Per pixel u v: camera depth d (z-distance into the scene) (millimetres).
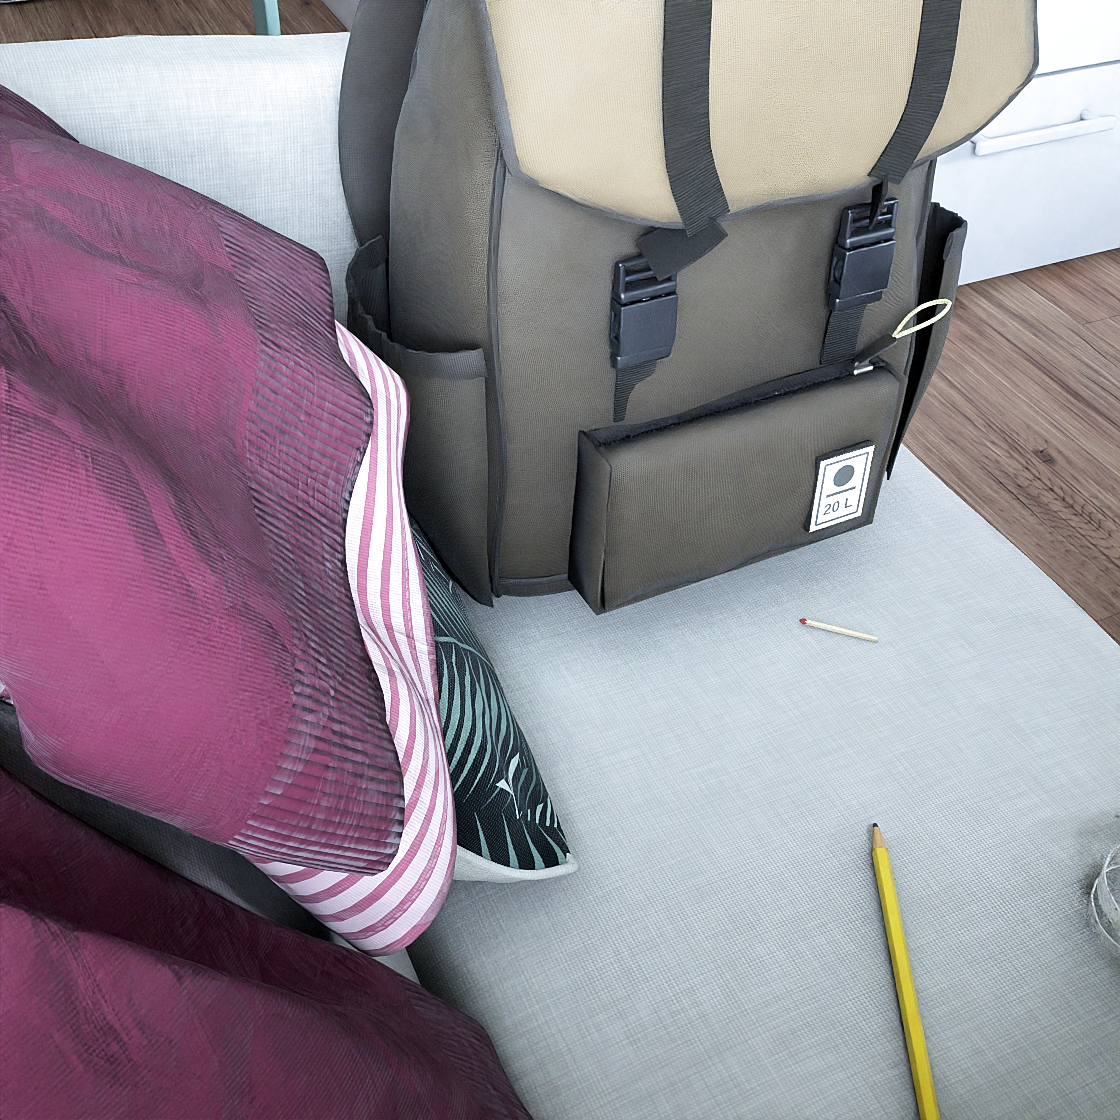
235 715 356
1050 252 1863
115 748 342
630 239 594
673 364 640
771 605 740
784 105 554
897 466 849
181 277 401
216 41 782
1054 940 578
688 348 639
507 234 577
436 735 485
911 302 712
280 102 765
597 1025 548
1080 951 573
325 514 439
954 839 619
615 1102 525
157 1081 305
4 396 309
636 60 520
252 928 418
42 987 287
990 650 717
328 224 807
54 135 434
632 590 685
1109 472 1542
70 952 295
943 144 605
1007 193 1756
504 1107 453
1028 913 588
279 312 439
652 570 680
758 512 687
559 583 715
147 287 383
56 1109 283
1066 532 1458
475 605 736
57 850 349
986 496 1504
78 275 370
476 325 609
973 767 651
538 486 665
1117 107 1743
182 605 341
